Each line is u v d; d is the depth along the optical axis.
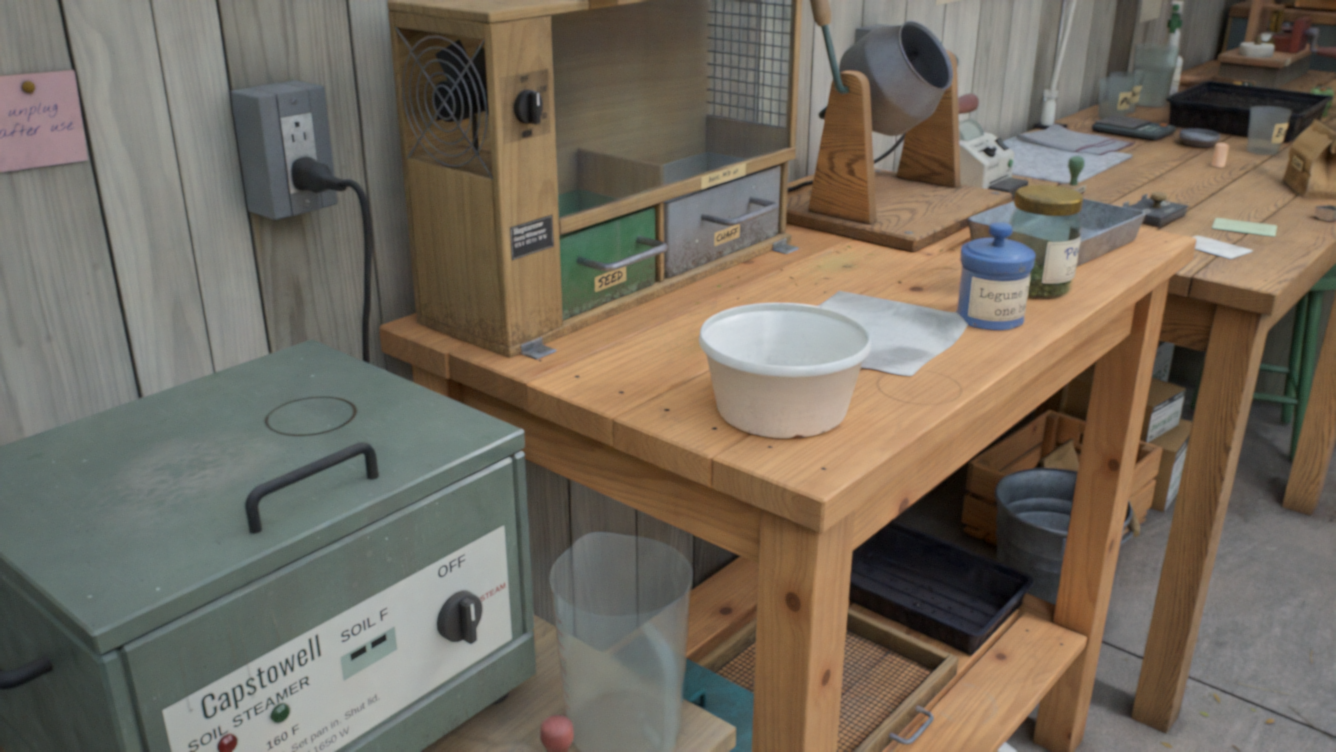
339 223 1.225
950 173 1.699
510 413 1.240
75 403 1.058
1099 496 1.673
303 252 1.200
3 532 0.813
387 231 1.275
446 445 0.931
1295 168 2.042
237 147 1.115
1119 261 1.464
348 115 1.198
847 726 1.578
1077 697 1.805
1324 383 2.422
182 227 1.092
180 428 0.959
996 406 1.265
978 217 1.512
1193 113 2.446
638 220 1.299
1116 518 1.687
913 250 1.492
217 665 0.785
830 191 1.562
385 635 0.896
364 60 1.195
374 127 1.226
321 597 0.838
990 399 1.142
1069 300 1.339
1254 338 1.618
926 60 1.620
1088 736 1.903
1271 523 2.500
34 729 0.877
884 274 1.422
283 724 0.842
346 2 1.166
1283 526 2.489
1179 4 2.688
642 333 1.251
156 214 1.069
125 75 1.014
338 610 0.854
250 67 1.101
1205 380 1.682
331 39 1.159
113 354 1.074
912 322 1.275
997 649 1.729
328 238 1.219
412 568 0.901
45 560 0.781
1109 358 1.597
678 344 1.223
